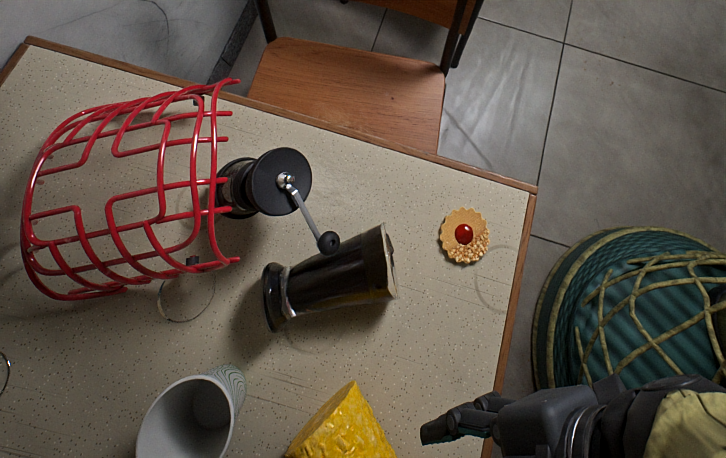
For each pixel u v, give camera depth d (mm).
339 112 1008
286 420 581
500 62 1563
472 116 1488
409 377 608
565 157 1473
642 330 886
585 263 1221
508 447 378
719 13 1719
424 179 694
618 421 334
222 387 498
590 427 347
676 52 1645
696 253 1168
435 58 1544
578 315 1106
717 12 1720
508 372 1257
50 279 608
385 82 1042
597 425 345
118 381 579
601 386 424
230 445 568
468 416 422
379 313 628
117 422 567
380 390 600
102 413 568
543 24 1630
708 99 1594
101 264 544
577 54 1603
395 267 649
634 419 311
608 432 335
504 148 1463
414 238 664
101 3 855
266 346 604
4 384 570
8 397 566
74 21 808
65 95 686
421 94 1041
